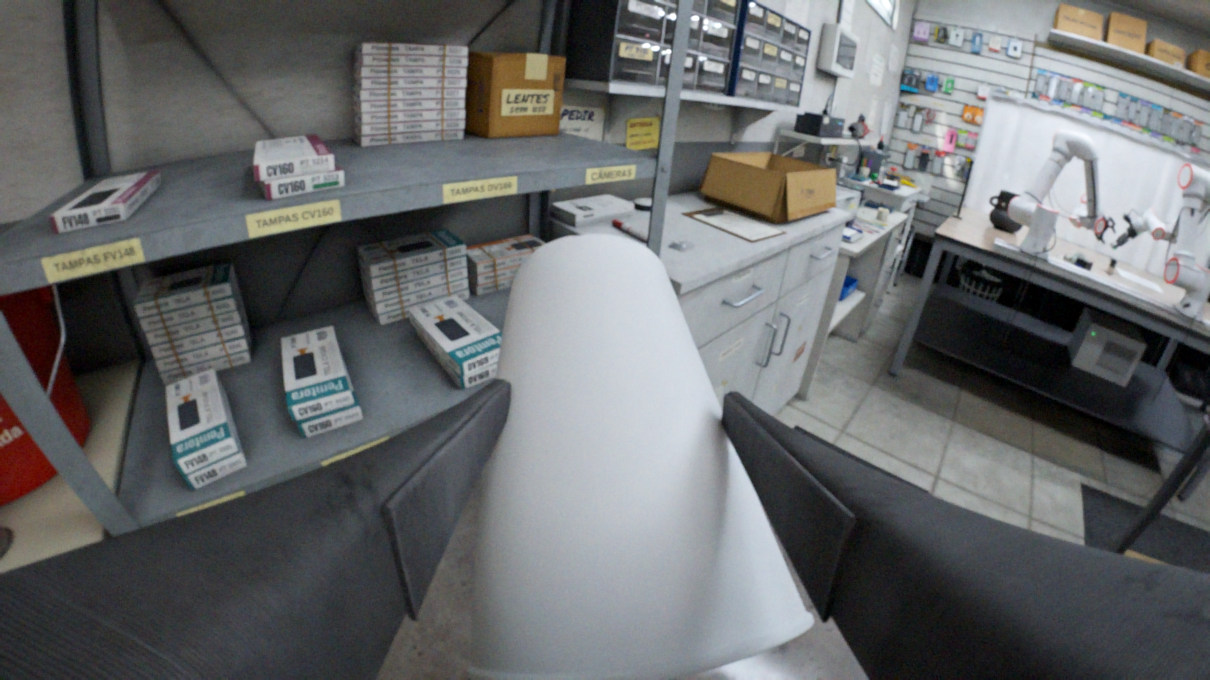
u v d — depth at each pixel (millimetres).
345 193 365
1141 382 1743
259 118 496
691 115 1386
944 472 1496
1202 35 1717
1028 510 1262
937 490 1404
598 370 108
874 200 2641
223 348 442
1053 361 1956
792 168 1606
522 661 57
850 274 2410
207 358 419
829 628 247
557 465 88
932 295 2676
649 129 1252
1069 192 2291
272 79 495
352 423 459
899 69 3227
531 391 105
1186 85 1913
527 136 812
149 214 225
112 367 321
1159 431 1312
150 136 344
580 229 1004
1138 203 1973
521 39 852
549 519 79
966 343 2087
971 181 2741
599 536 75
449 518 58
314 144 400
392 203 411
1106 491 1281
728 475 99
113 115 284
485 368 604
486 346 615
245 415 392
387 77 573
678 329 137
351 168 451
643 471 88
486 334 644
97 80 247
